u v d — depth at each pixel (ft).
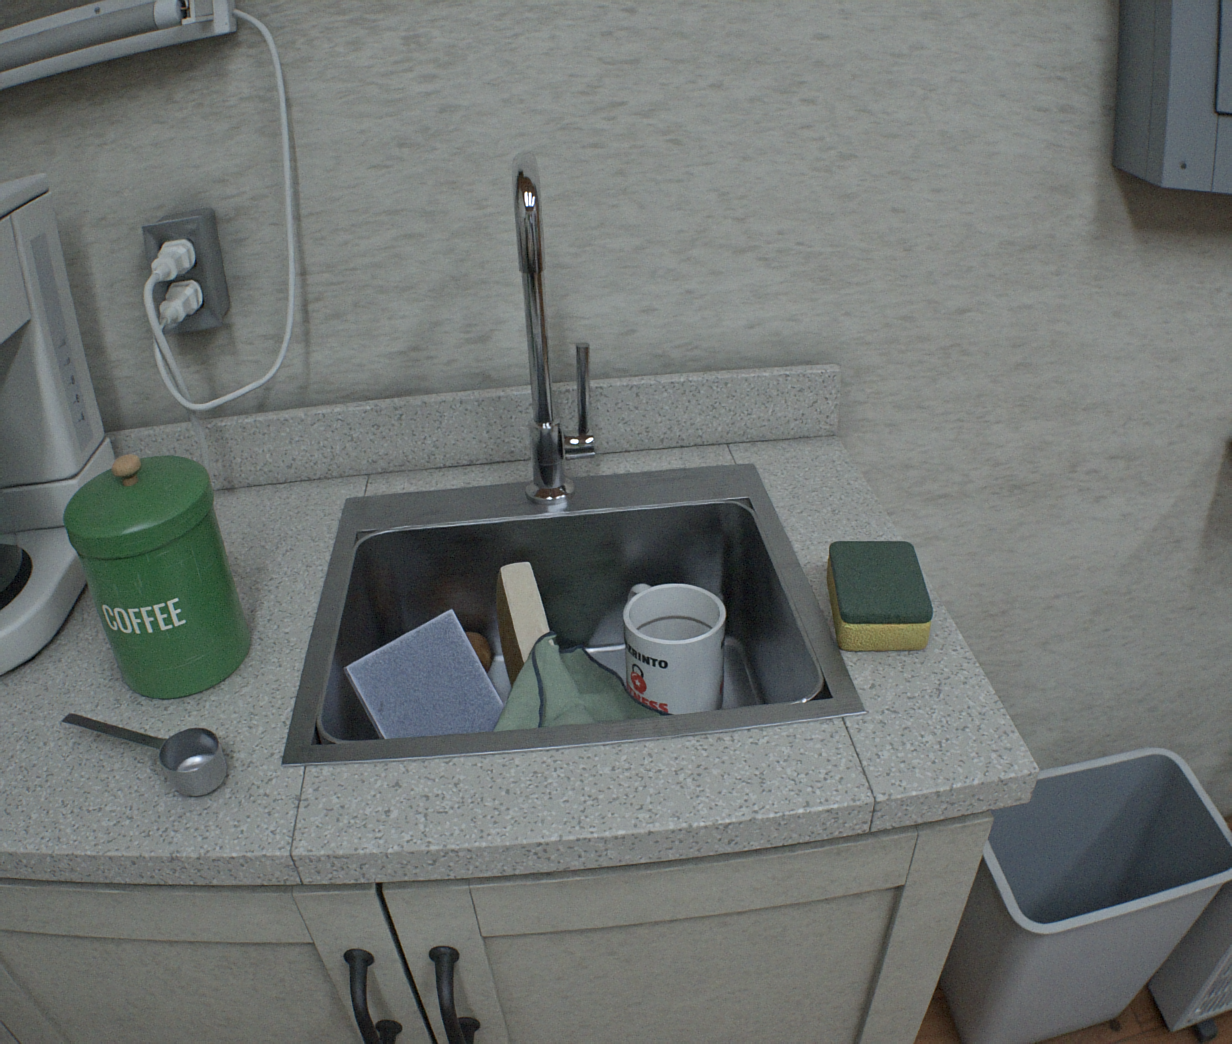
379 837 1.785
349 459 3.012
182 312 2.542
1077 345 3.171
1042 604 3.745
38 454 2.466
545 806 1.849
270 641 2.326
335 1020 2.196
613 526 2.808
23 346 2.303
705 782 1.886
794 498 2.807
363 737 2.499
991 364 3.183
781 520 2.707
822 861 1.975
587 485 2.909
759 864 1.956
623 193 2.794
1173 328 3.165
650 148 2.731
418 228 2.785
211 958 2.037
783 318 3.040
